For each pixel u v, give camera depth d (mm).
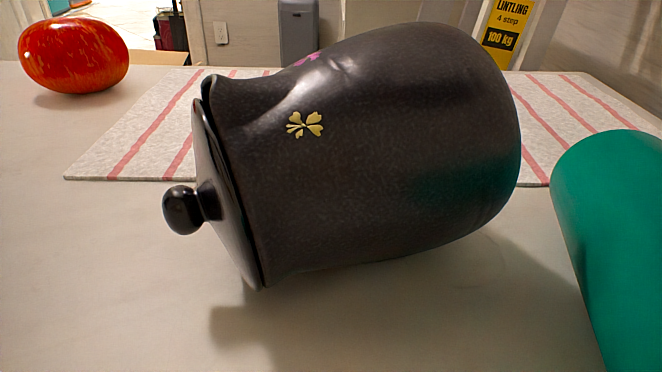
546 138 382
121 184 320
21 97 457
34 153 357
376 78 188
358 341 207
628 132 249
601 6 672
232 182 173
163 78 508
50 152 359
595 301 179
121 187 316
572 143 381
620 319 158
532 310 226
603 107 451
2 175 327
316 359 198
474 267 252
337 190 182
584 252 200
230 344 204
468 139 189
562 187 249
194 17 2366
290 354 200
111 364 195
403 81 187
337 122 182
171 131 388
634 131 251
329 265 212
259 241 179
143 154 352
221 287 235
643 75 579
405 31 209
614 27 640
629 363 146
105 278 239
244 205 174
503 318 221
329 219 186
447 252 262
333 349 203
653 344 139
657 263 157
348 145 181
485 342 208
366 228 192
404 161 183
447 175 189
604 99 470
